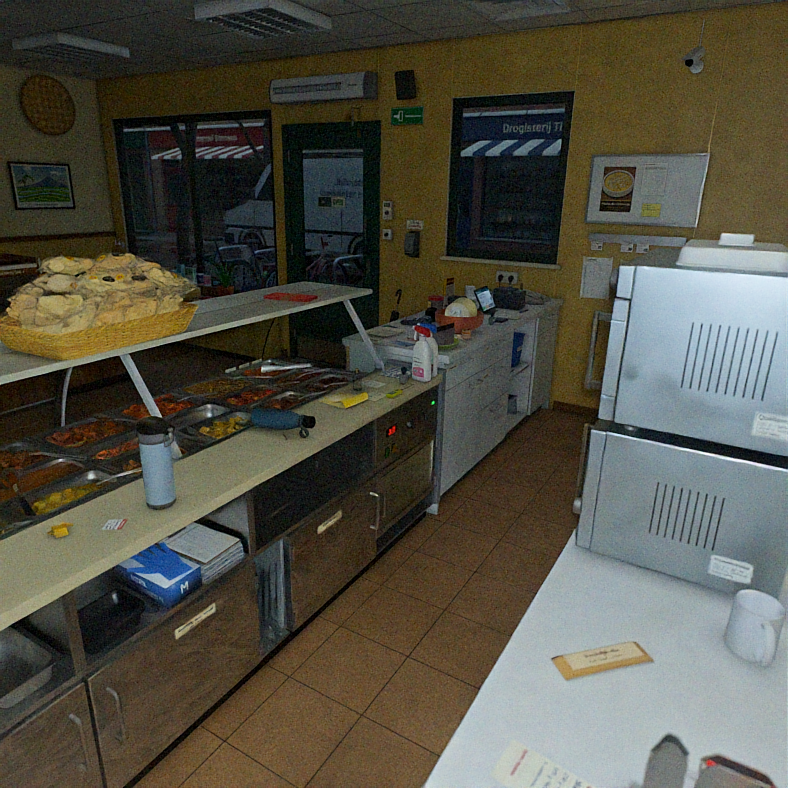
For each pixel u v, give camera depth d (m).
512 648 1.082
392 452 2.661
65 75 6.321
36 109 6.129
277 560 2.164
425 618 2.481
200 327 2.176
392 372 2.928
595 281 4.437
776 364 1.072
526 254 4.684
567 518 3.261
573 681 1.012
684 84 3.833
